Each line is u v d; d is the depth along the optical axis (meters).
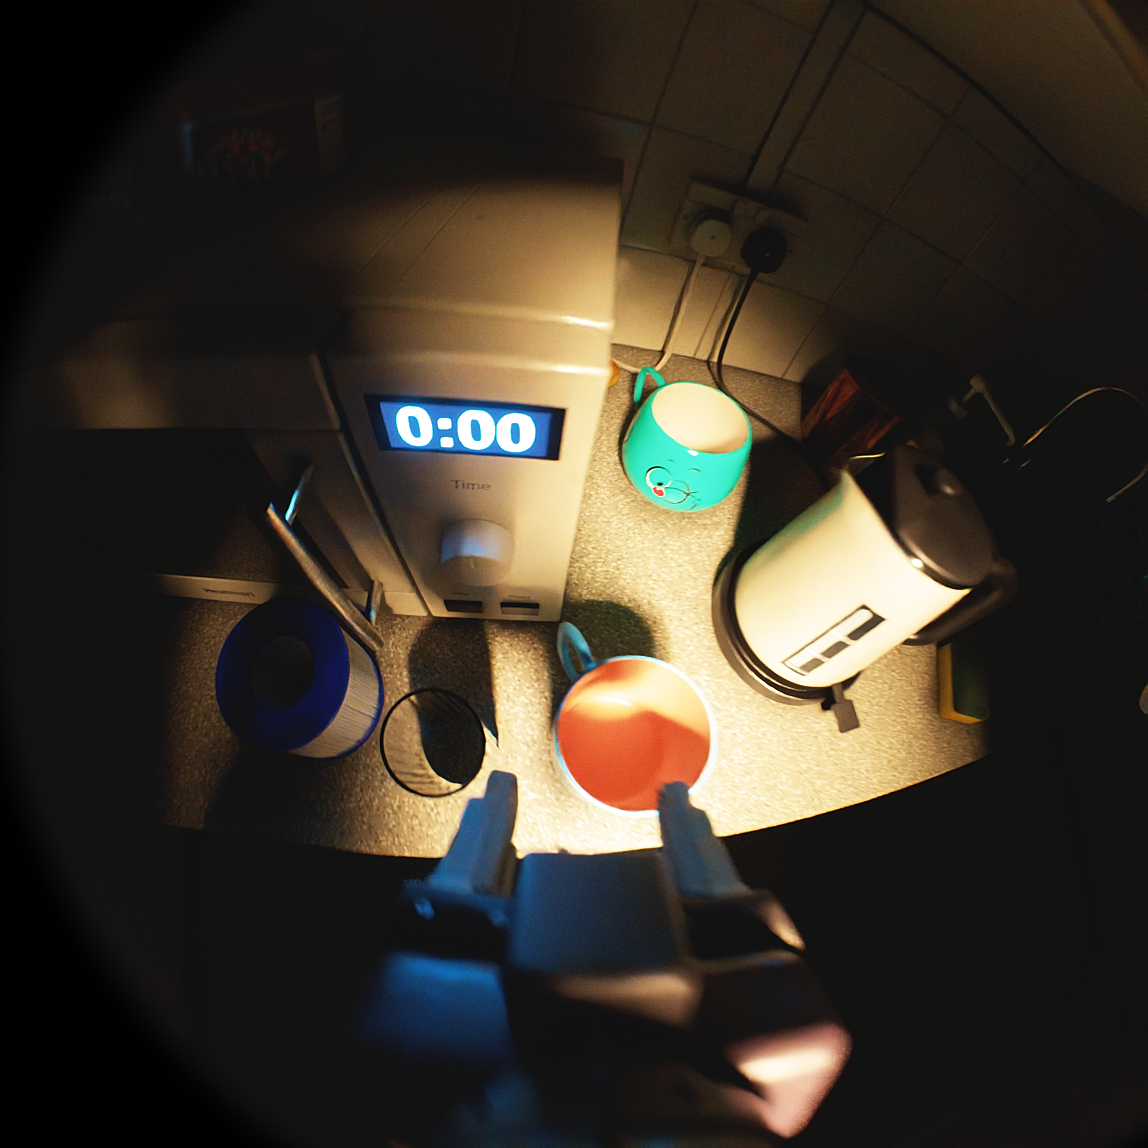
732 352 0.626
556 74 0.258
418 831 0.250
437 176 0.194
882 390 0.515
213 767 0.196
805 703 0.405
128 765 0.156
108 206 0.064
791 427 0.626
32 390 0.056
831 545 0.300
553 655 0.358
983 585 0.912
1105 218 0.392
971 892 1.265
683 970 0.052
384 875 0.763
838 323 0.590
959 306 0.559
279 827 0.203
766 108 0.315
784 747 0.390
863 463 0.297
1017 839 1.450
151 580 0.192
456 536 0.207
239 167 0.102
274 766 0.221
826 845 1.212
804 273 0.511
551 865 0.072
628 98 0.293
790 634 0.351
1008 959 1.147
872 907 1.142
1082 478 1.064
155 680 0.195
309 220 0.137
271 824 0.201
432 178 0.191
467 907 0.073
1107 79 0.116
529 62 0.241
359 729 0.248
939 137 0.333
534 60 0.241
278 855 0.660
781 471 0.569
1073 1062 0.706
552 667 0.353
